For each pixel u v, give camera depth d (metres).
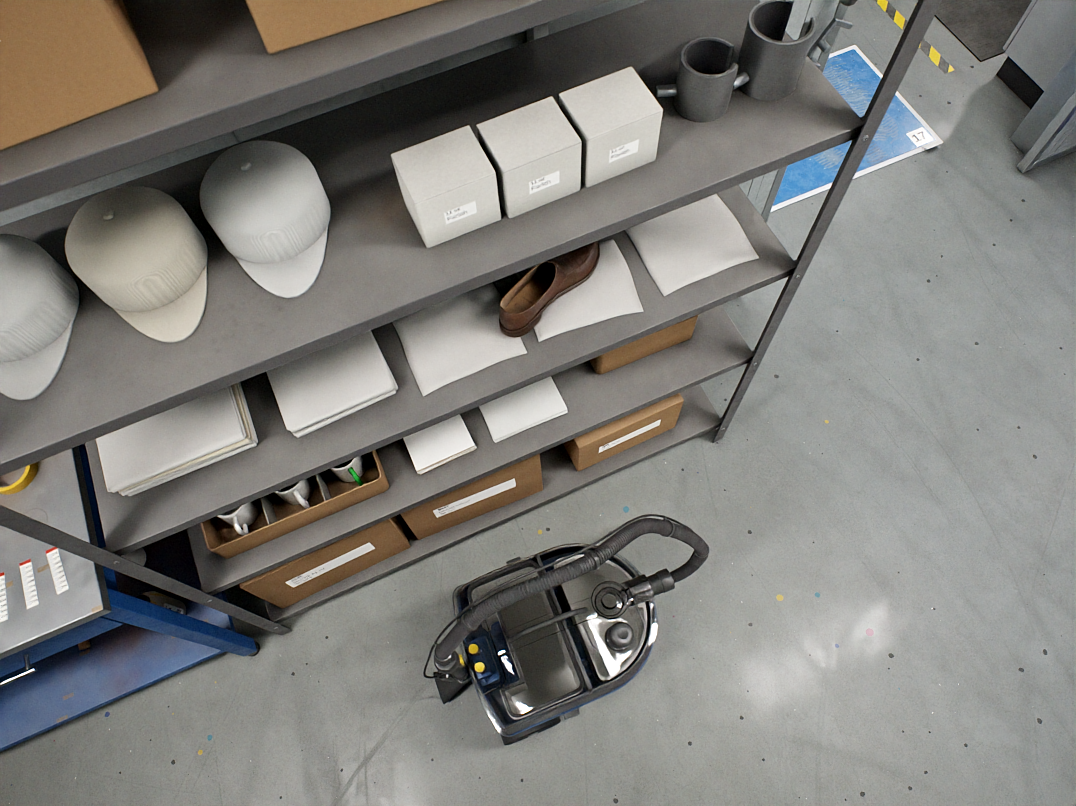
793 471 2.403
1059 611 2.195
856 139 1.282
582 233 1.156
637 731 2.103
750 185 2.111
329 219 1.185
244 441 1.413
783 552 2.297
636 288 1.582
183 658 2.056
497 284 1.599
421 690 2.169
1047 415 2.451
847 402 2.496
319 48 0.748
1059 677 2.121
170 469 1.394
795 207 2.835
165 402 1.070
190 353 1.093
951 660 2.151
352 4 0.734
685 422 2.357
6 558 1.470
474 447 1.863
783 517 2.342
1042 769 2.028
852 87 3.070
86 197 1.222
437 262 1.144
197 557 1.784
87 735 2.151
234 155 1.097
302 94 0.743
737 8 1.350
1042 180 2.846
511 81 1.295
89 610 1.422
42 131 0.708
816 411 2.486
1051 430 2.429
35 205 1.296
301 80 0.731
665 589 1.940
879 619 2.205
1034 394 2.483
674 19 1.344
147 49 0.756
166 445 1.392
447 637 1.471
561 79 1.293
